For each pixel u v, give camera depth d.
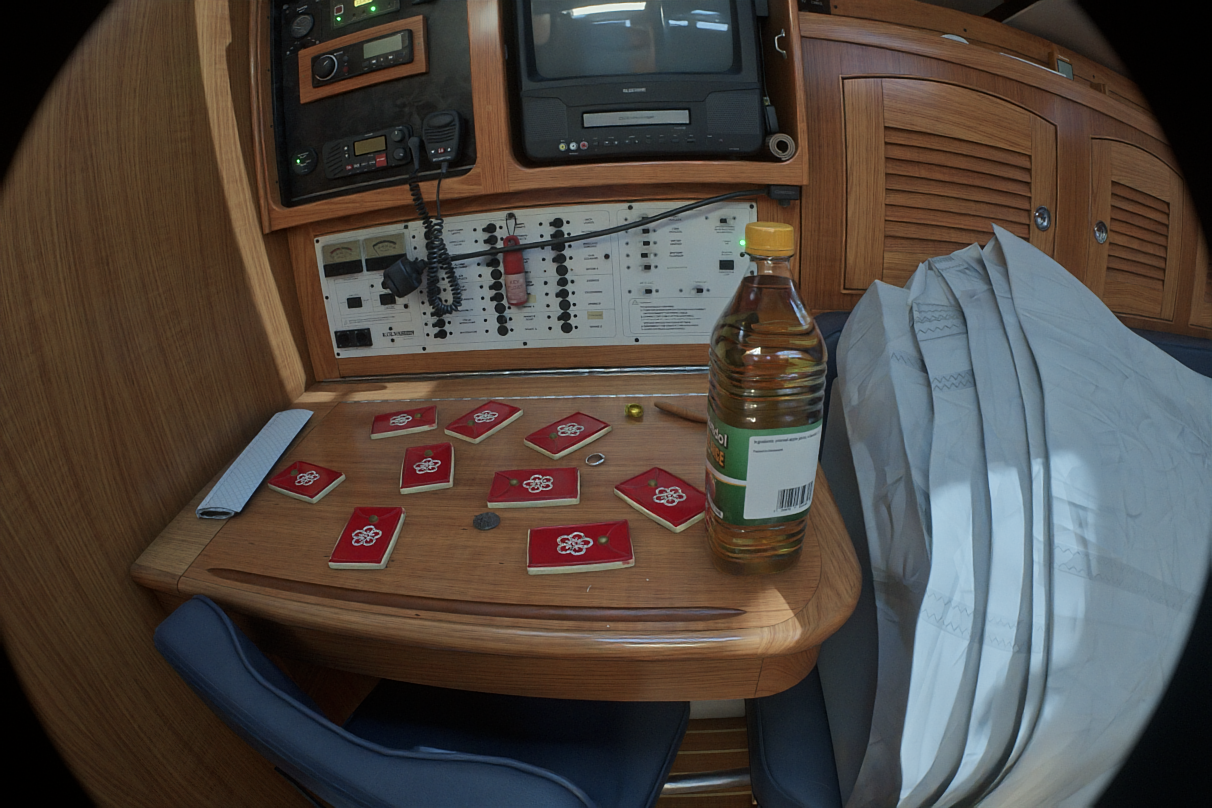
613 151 0.746
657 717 0.680
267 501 0.636
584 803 0.301
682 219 0.809
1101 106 0.578
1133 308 0.739
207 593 0.483
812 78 0.689
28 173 0.306
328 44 0.696
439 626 0.456
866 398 0.574
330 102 0.758
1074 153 0.644
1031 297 0.524
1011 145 0.671
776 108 0.785
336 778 0.303
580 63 0.700
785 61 0.677
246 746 0.654
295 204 0.836
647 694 0.491
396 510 0.597
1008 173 0.697
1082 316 0.492
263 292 0.815
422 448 0.722
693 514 0.563
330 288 0.904
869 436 0.554
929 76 0.651
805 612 0.440
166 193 0.557
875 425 0.544
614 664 0.474
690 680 0.477
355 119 0.771
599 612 0.472
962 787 0.291
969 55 0.612
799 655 0.466
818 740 0.627
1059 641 0.291
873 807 0.406
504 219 0.833
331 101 0.758
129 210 0.492
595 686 0.491
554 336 0.909
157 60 0.463
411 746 0.641
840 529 0.532
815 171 0.753
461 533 0.573
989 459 0.408
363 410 0.859
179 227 0.596
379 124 0.775
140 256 0.527
